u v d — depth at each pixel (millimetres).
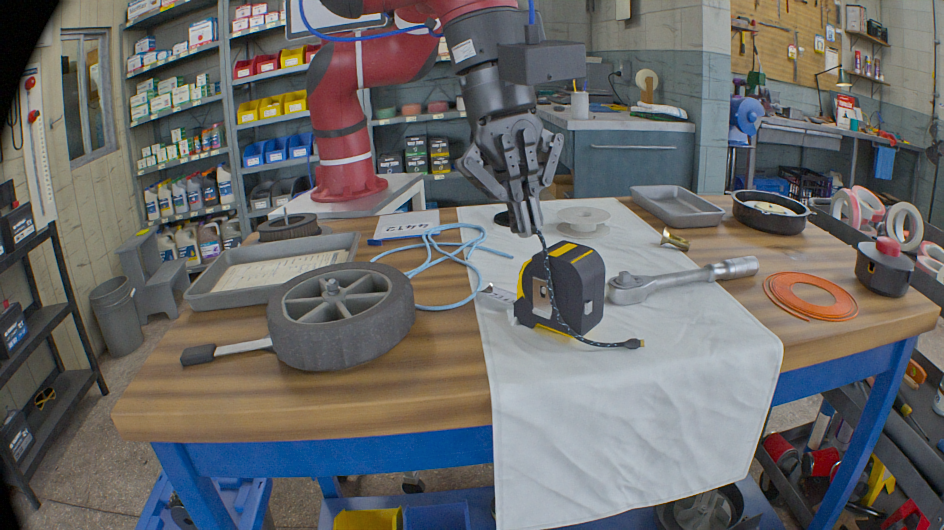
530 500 510
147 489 1294
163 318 2464
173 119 2758
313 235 839
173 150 2508
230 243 2865
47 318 1392
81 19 1547
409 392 449
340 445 490
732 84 3342
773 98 2633
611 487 523
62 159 1658
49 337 1552
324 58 925
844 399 906
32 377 1399
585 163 1947
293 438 439
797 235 818
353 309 527
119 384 1839
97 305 1897
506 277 666
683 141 1964
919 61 2825
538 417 462
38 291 1501
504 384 455
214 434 424
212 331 556
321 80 956
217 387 449
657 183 2031
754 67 3278
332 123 1041
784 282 630
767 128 2800
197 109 2779
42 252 1536
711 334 518
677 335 520
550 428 470
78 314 1567
